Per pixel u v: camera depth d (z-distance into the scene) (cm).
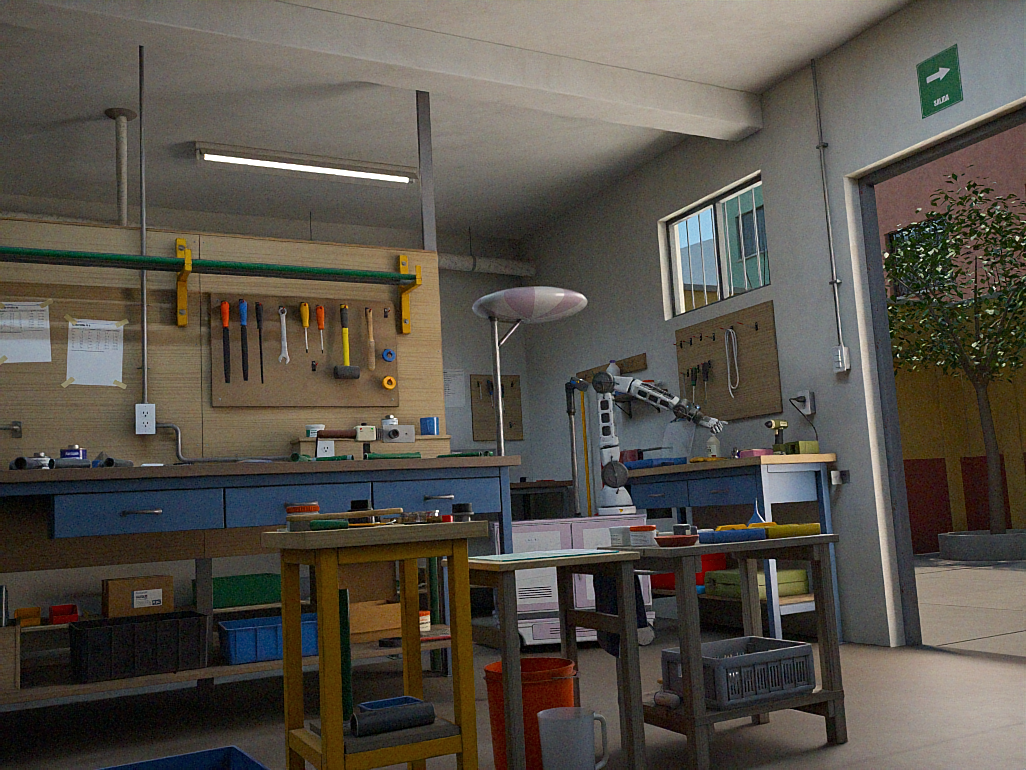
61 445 350.9
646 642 451.8
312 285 402.9
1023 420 953.6
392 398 410.8
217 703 369.2
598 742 274.9
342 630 224.2
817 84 449.0
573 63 432.7
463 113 486.8
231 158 510.6
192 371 375.8
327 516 207.7
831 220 440.7
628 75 446.4
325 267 391.7
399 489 337.3
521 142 529.8
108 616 518.2
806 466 430.2
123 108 458.3
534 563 222.1
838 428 436.3
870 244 431.7
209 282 383.4
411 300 422.9
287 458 385.4
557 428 667.6
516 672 217.9
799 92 459.5
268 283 394.4
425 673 410.8
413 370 418.8
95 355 360.3
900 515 416.9
